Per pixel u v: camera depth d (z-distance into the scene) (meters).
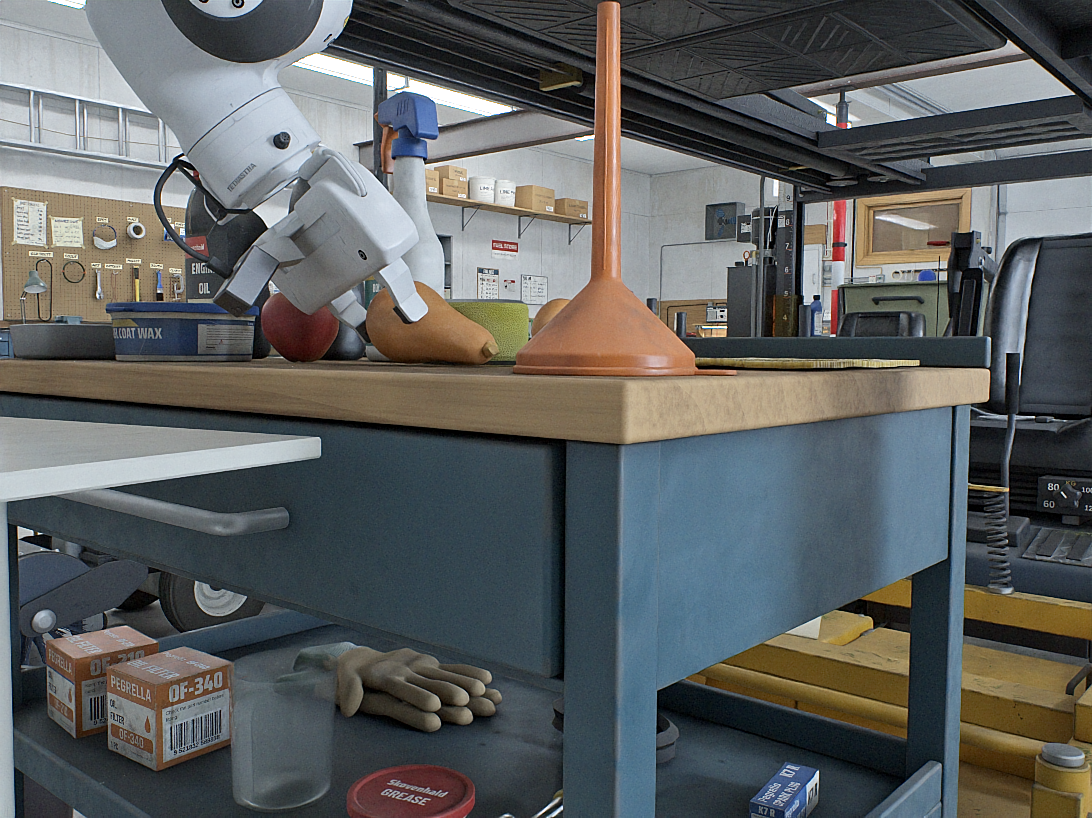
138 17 0.669
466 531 0.534
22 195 6.669
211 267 0.715
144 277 7.343
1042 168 4.365
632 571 0.485
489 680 1.085
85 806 0.890
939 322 4.598
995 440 2.214
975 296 2.779
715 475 0.548
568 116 3.450
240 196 0.713
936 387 0.762
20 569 2.460
